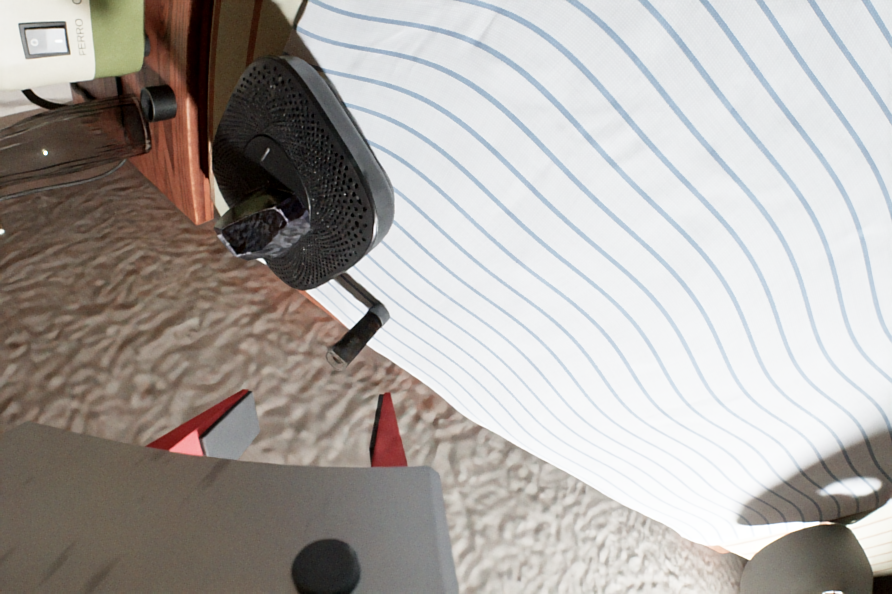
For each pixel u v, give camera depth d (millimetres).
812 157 76
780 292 107
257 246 137
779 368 124
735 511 197
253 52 154
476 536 233
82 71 144
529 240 155
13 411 118
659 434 187
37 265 186
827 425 121
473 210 159
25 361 141
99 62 151
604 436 211
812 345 108
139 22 159
